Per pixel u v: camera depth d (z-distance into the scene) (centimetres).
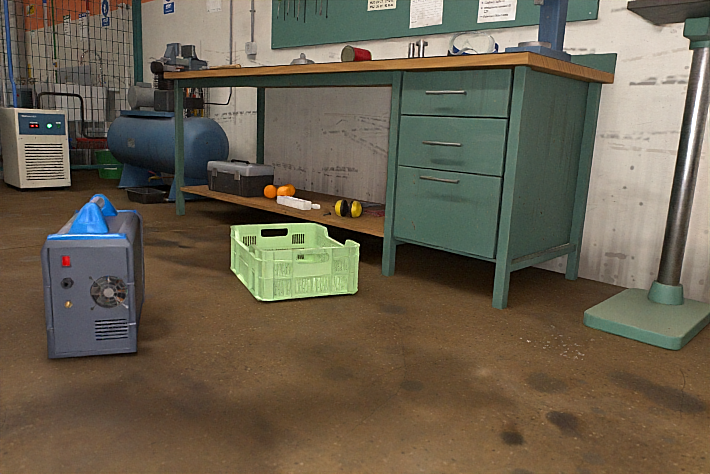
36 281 204.8
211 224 328.5
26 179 418.0
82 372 135.5
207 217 350.5
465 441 113.6
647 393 138.7
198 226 320.7
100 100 541.7
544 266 259.5
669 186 219.2
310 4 346.4
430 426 118.7
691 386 143.8
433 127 209.5
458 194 204.9
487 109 192.9
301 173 373.3
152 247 265.2
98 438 108.6
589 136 230.4
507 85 186.7
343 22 328.5
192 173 393.2
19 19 721.8
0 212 334.4
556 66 190.3
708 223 211.3
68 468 99.1
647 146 223.2
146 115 420.9
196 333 163.2
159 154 399.3
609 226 236.9
